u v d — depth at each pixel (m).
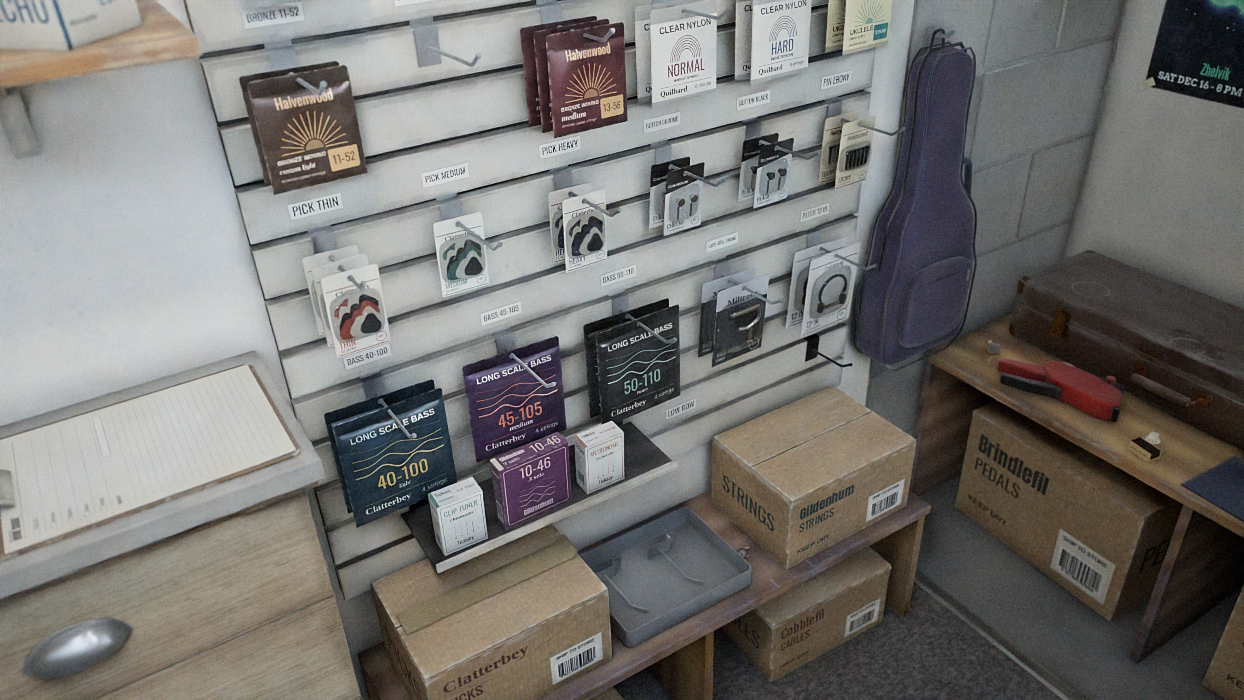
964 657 1.882
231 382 1.161
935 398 2.144
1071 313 1.945
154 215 1.101
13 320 1.069
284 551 1.098
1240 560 1.926
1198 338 1.801
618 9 1.289
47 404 1.127
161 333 1.163
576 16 1.260
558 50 1.165
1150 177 1.998
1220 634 1.911
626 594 1.641
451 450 1.386
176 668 1.087
